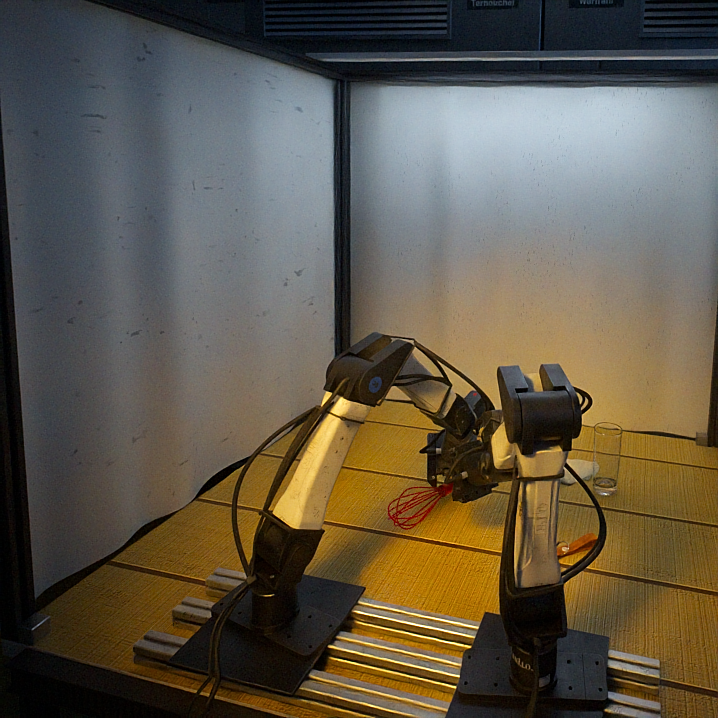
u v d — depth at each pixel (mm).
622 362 1578
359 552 1049
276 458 1374
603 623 904
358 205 1721
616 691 785
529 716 658
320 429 876
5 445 798
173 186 1101
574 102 1544
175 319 1122
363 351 948
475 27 1678
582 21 1619
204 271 1219
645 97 1497
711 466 1412
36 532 908
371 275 1728
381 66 1735
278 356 1454
